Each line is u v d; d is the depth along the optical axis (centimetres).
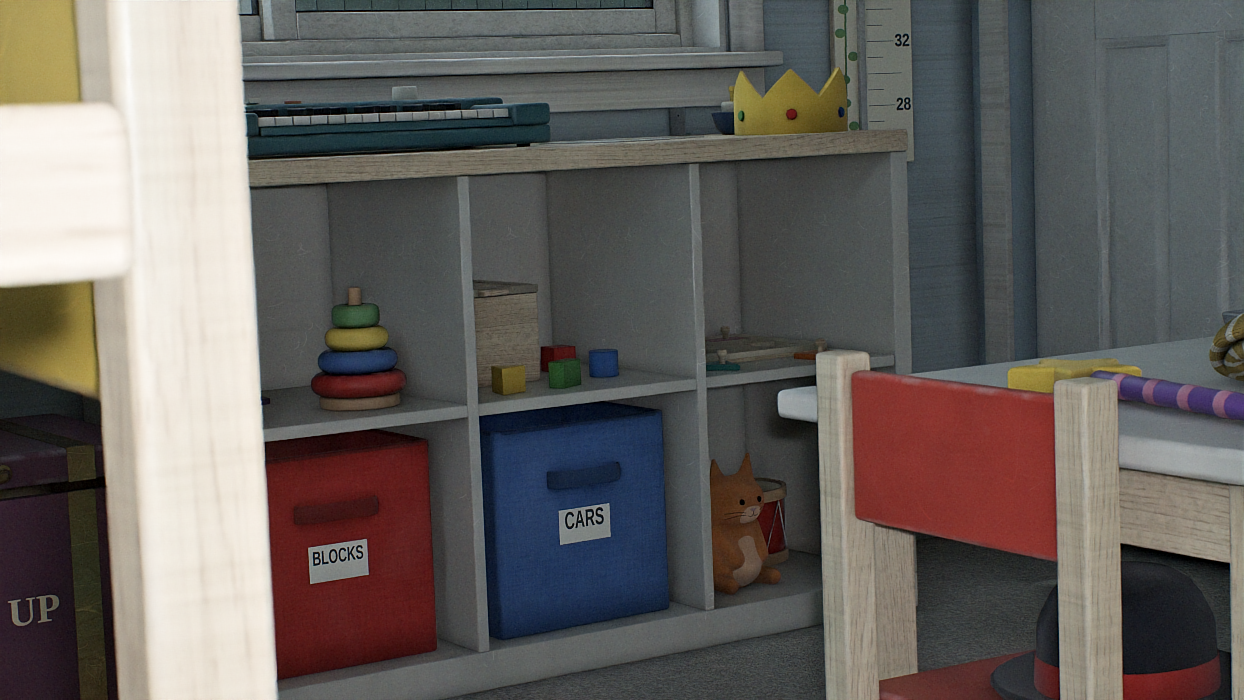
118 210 34.4
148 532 51.5
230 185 51.8
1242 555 144.8
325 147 283.5
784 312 346.7
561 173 330.9
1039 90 377.4
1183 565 353.0
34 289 59.7
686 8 358.6
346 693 281.6
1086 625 145.3
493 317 306.6
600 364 311.8
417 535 290.6
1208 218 345.0
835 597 167.8
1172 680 160.1
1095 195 363.8
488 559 298.4
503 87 331.7
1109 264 363.8
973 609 328.2
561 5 1212.9
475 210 328.8
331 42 325.6
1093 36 361.1
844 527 166.3
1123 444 148.3
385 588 288.6
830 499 167.2
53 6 56.0
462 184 285.7
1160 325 355.5
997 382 178.0
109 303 52.2
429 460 298.0
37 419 286.6
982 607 329.3
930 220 379.4
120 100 50.5
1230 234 342.8
